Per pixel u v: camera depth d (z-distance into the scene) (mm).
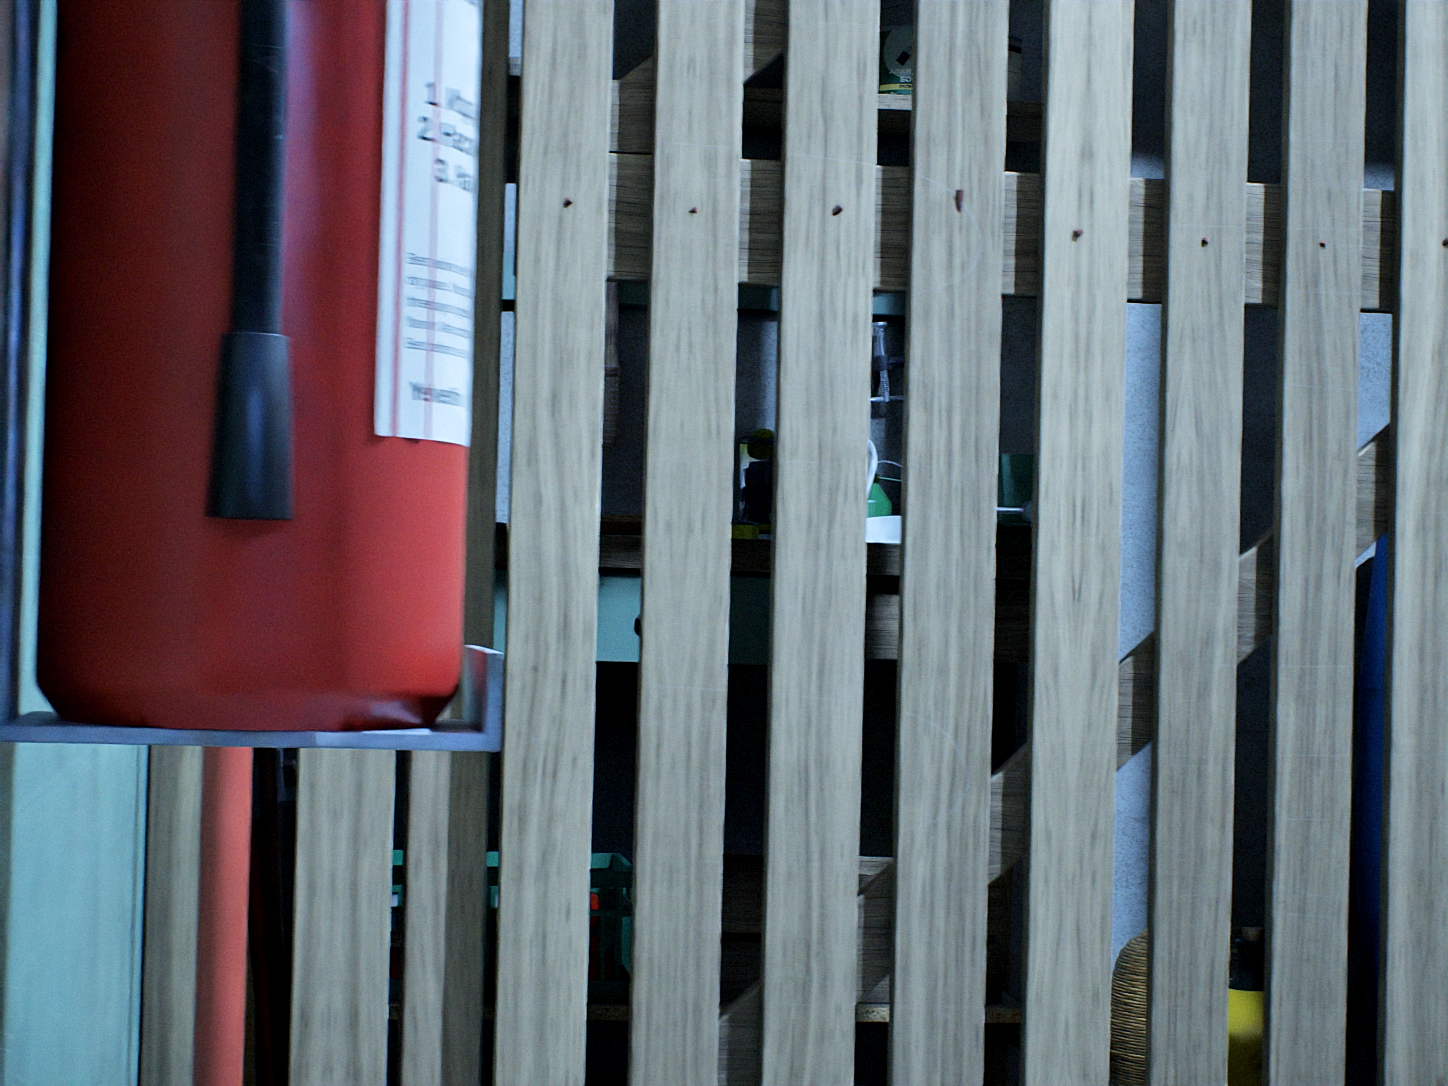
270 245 967
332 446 991
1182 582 2258
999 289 2242
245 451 959
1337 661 2275
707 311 2210
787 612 2214
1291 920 2265
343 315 993
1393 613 2284
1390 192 2309
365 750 2172
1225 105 2270
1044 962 2237
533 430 2189
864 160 2229
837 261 2224
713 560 2207
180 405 983
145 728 990
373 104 1000
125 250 992
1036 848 2238
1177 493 2259
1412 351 2288
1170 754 2254
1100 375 2252
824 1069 2211
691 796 2201
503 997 2178
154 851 2149
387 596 1003
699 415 2207
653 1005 2194
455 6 1031
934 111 2237
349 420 994
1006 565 4072
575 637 2191
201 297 983
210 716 985
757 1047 2224
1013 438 4606
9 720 1014
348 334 994
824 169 2224
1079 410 2249
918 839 2225
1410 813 2281
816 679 2216
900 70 4390
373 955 2170
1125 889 4617
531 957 2181
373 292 1000
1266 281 2293
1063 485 2246
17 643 1048
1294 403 2274
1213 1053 2255
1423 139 2293
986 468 2238
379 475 1001
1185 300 2263
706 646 2205
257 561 982
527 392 2189
